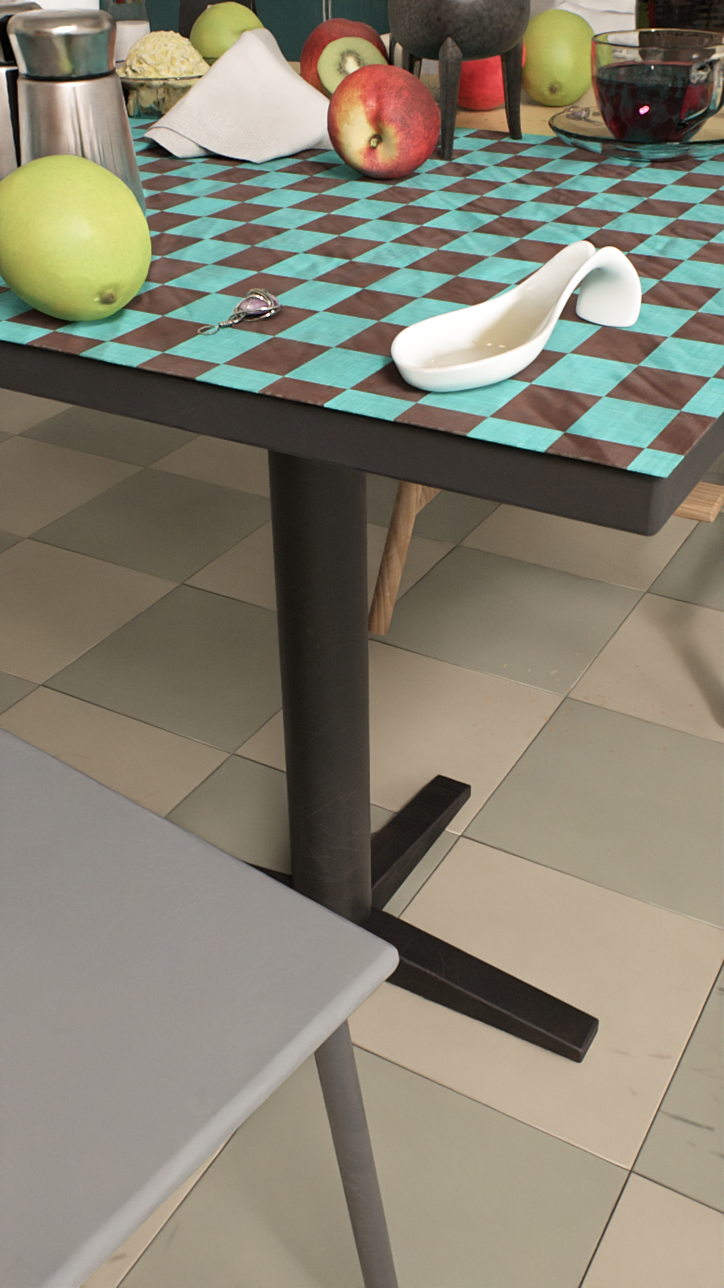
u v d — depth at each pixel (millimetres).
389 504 2087
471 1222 999
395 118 741
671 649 1702
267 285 600
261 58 845
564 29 960
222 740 1542
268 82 842
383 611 1695
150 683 1649
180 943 632
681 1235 987
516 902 1300
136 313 567
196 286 600
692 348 518
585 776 1473
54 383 544
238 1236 992
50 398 550
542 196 743
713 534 1981
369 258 637
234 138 834
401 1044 1148
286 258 639
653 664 1672
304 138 839
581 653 1697
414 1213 1006
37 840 699
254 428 499
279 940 632
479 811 1423
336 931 637
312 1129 1073
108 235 520
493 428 450
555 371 498
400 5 805
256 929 639
